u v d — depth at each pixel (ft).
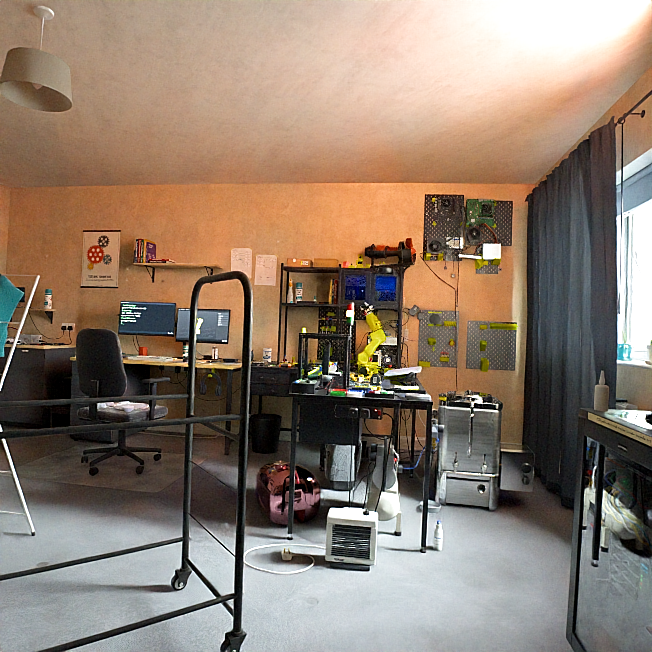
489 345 13.991
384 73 8.285
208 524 8.271
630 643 3.985
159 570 6.609
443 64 7.906
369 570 6.844
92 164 13.691
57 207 16.075
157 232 15.542
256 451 13.194
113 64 8.246
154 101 9.645
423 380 14.280
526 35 6.984
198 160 13.124
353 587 6.397
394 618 5.708
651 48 7.063
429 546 7.739
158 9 6.727
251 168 13.656
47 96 7.209
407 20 6.799
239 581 4.897
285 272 14.923
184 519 6.162
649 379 7.399
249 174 14.206
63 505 8.751
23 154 12.950
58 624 5.250
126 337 15.630
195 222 15.365
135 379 14.488
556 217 10.607
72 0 6.537
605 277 8.115
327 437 8.392
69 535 7.528
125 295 15.661
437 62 7.856
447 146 11.447
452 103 9.266
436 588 6.433
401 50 7.562
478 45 7.314
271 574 6.659
